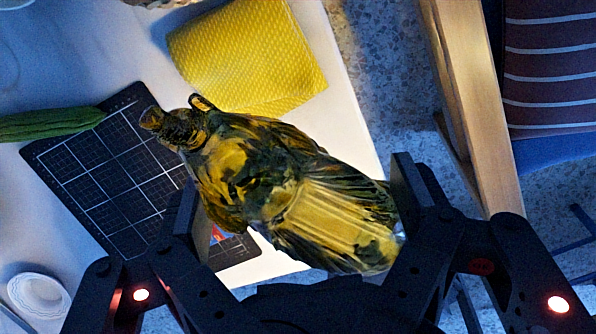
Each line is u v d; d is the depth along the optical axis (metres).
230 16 0.455
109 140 0.569
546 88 0.773
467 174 1.020
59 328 0.752
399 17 1.236
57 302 0.707
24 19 0.506
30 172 0.605
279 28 0.456
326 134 0.546
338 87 0.517
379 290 0.113
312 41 0.494
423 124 1.379
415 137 1.402
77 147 0.578
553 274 0.117
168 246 0.139
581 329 0.103
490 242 0.136
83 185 0.605
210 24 0.458
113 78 0.532
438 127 1.282
